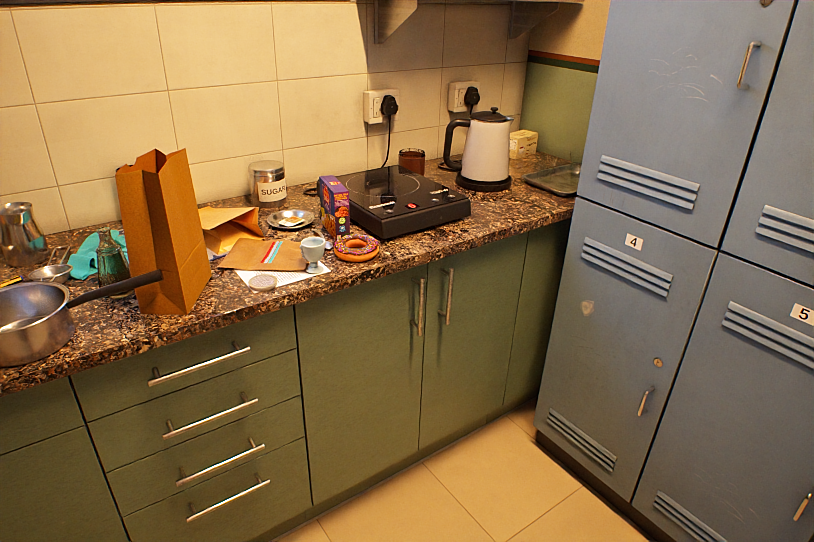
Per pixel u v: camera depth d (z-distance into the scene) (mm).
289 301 1098
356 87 1648
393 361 1423
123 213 912
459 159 1951
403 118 1796
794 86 956
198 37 1332
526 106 2078
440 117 1886
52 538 1040
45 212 1289
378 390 1435
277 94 1512
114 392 995
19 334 840
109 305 1034
